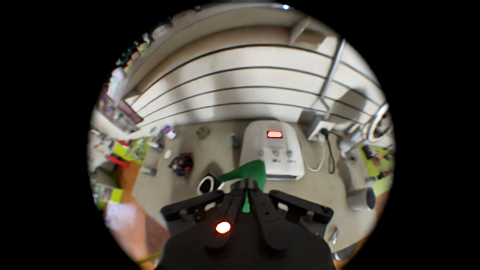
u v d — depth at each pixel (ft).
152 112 1.335
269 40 0.389
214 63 0.650
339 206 0.551
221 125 1.413
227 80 0.850
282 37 0.334
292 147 0.728
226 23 0.216
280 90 0.869
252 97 1.041
